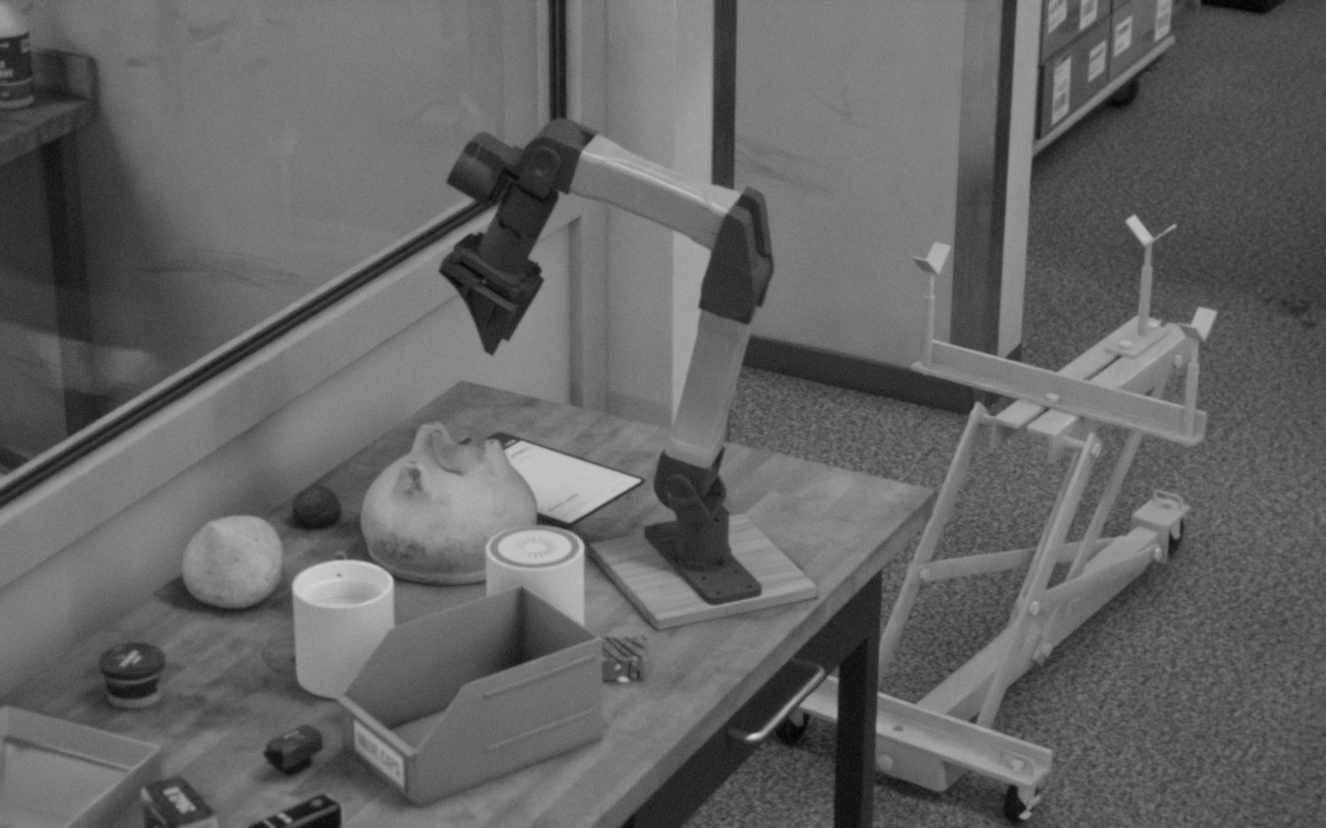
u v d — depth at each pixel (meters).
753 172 6.021
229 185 4.986
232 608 3.590
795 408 6.006
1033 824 4.652
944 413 5.989
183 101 4.967
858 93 5.845
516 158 3.510
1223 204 7.025
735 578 3.607
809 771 4.787
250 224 4.995
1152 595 5.316
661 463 3.582
